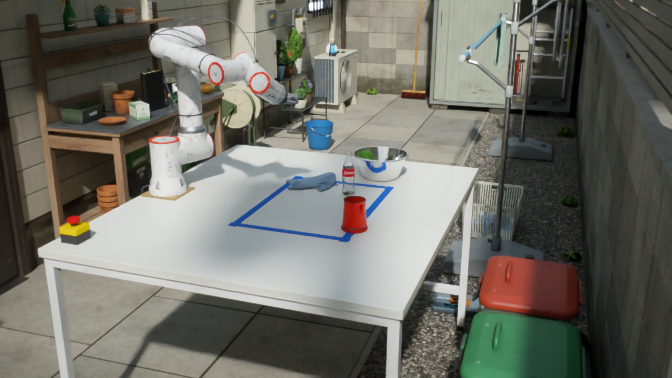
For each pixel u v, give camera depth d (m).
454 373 2.963
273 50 6.327
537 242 4.332
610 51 3.625
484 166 5.953
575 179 5.605
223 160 3.186
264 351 3.119
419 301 3.588
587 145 4.920
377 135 6.983
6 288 3.696
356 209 2.317
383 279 2.003
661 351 1.489
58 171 4.048
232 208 2.571
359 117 7.777
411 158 6.175
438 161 6.086
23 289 3.692
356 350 3.130
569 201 4.971
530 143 6.201
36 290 3.681
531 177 5.651
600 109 4.021
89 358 3.056
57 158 4.028
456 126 7.374
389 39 8.929
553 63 8.345
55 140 3.818
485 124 7.484
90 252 2.179
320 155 3.274
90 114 3.870
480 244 3.993
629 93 2.492
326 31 8.479
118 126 3.781
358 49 9.096
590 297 3.390
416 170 3.046
